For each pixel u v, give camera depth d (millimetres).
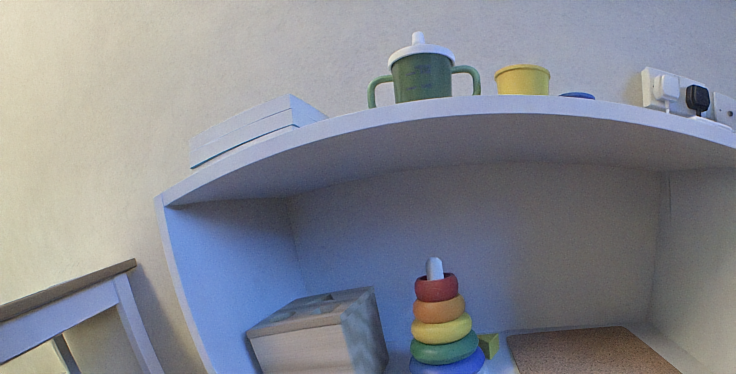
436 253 523
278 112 195
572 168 462
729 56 333
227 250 303
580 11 314
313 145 202
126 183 323
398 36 327
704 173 359
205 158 193
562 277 566
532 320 607
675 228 471
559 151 362
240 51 266
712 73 365
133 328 446
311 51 311
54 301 216
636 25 323
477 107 196
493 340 500
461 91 401
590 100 196
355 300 385
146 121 269
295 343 341
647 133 232
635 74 386
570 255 545
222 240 290
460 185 466
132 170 314
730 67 349
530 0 302
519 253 537
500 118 214
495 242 523
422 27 323
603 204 498
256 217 357
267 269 400
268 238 395
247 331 324
